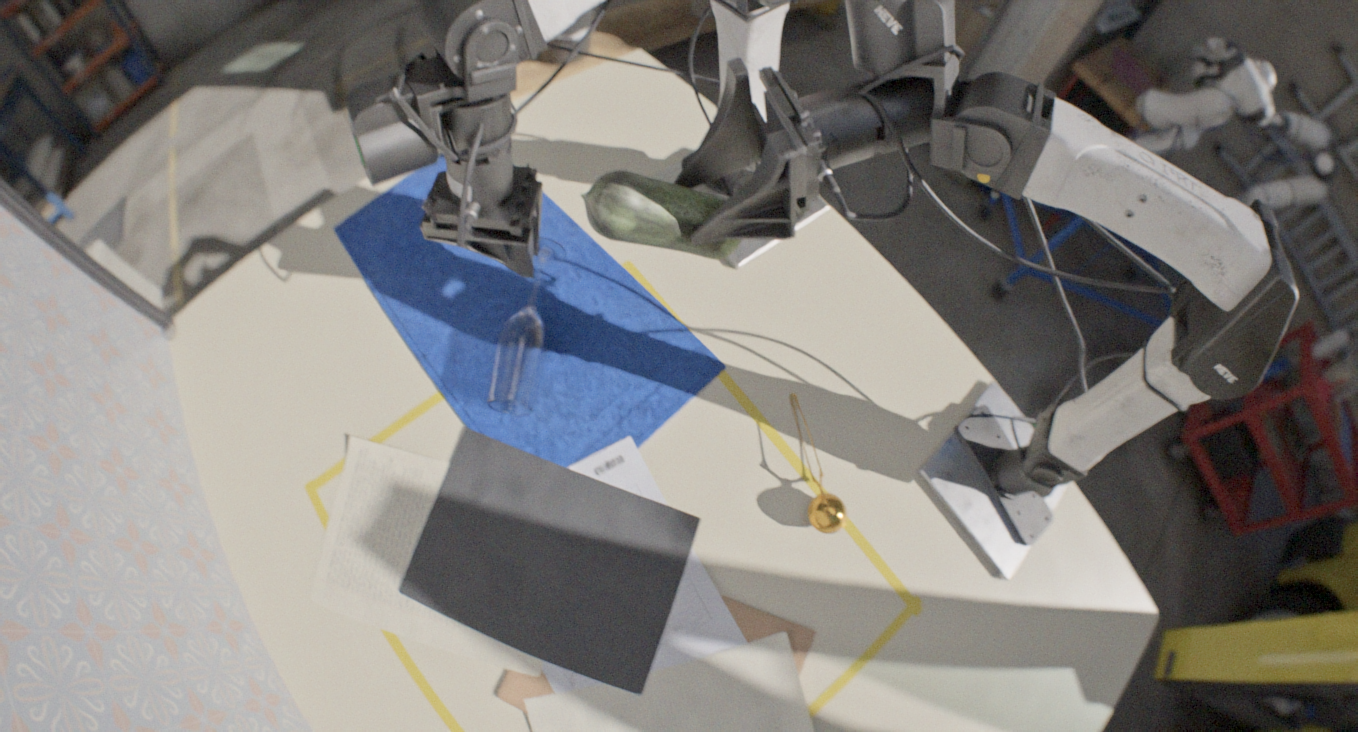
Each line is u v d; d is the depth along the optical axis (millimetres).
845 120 293
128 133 1716
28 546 160
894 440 585
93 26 1271
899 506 552
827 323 639
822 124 295
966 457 571
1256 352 187
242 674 342
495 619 463
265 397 524
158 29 1706
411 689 423
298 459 501
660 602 486
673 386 581
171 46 1879
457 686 432
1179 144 942
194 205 1535
